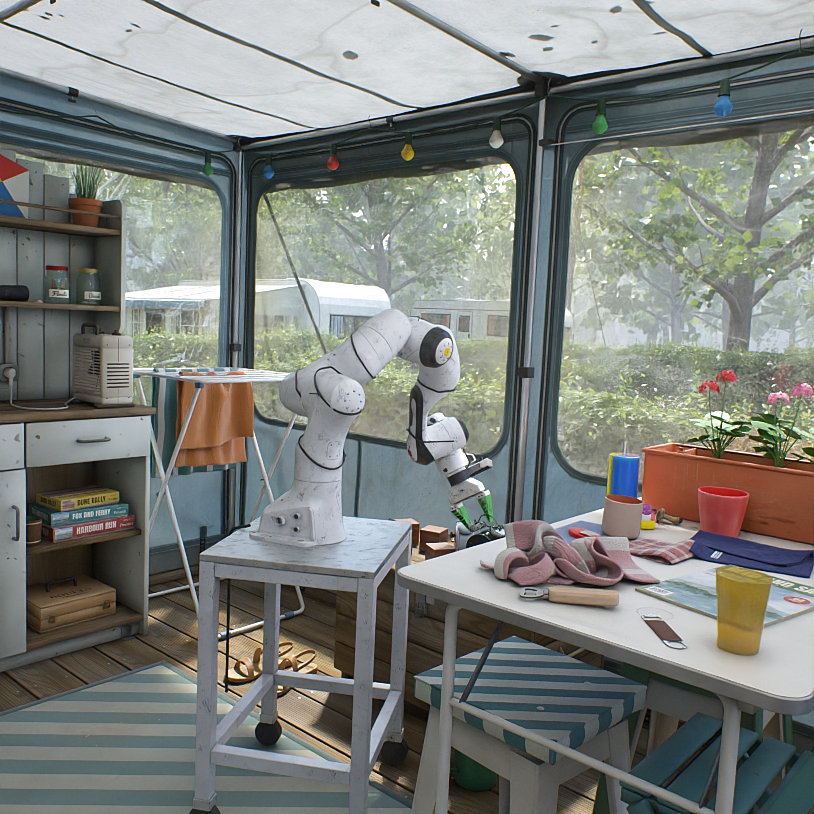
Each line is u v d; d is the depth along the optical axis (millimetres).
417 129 2841
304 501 1812
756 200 13355
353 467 3158
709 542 1664
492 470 2696
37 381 2866
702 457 1856
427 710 2292
